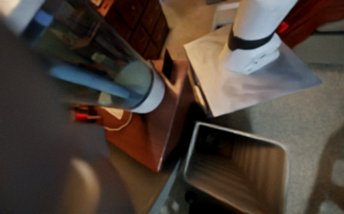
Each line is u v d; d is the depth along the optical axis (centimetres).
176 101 29.2
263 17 16.2
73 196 15.6
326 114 61.8
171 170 33.0
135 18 88.2
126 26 81.5
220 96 33.4
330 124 59.6
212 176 46.7
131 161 31.6
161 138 27.7
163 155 26.5
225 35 39.2
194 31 133.4
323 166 55.8
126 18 79.5
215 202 73.0
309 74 25.0
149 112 31.9
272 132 71.8
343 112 58.4
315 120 63.4
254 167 45.4
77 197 15.7
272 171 34.3
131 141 31.5
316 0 46.2
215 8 131.0
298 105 69.6
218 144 75.6
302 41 54.3
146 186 23.0
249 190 41.1
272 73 28.9
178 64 32.8
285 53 28.8
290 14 62.5
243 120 82.2
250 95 29.8
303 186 56.9
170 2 180.5
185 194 78.4
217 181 43.4
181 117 44.5
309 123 64.3
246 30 19.9
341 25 40.3
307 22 49.5
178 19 154.9
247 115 82.0
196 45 43.6
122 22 77.1
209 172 50.0
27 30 6.2
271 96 27.4
